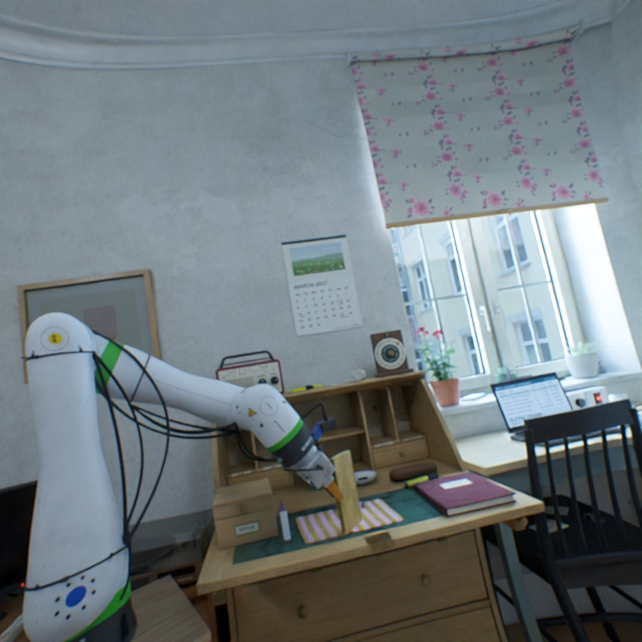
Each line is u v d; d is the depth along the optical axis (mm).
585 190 2005
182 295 1729
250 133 1879
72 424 691
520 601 1257
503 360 2130
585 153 2041
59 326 707
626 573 1254
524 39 2071
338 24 1887
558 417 1242
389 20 1917
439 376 1895
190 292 1735
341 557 869
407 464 1508
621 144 2123
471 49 2034
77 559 648
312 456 935
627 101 2111
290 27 1858
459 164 1941
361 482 1323
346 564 1214
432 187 1901
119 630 829
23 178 1720
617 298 2002
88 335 771
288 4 1749
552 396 1665
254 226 1814
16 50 1776
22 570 1358
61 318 715
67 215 1719
